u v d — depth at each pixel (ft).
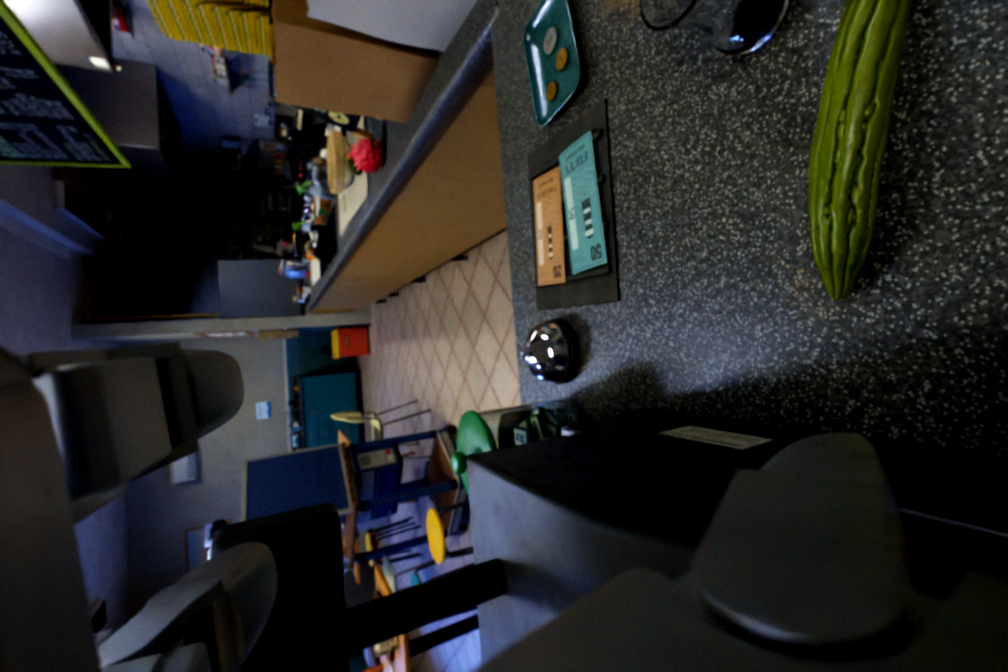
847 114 0.824
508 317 8.584
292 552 0.739
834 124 0.842
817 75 0.980
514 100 2.163
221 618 0.340
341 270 9.452
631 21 1.460
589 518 0.679
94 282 18.079
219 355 0.394
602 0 1.577
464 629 8.457
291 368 23.780
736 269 1.173
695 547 0.561
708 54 1.215
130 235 21.530
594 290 1.680
